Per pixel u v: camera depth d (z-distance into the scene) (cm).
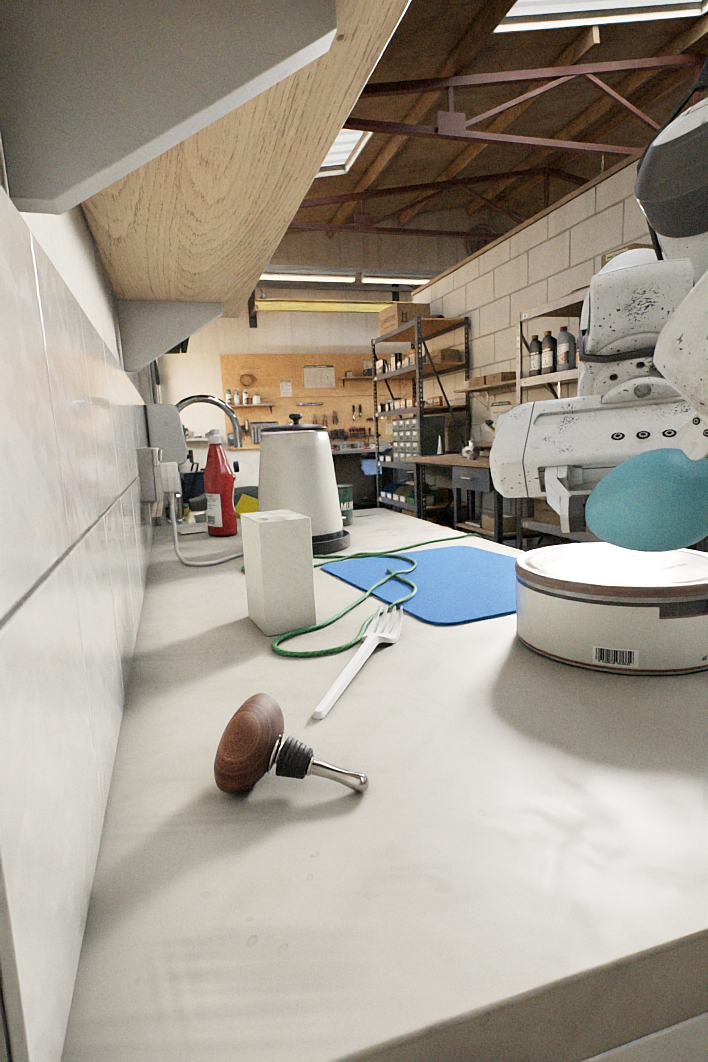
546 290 389.8
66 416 32.6
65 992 21.6
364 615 68.3
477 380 445.3
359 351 818.0
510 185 780.0
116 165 28.8
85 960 24.5
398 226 810.5
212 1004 22.3
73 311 39.4
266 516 64.7
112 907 27.2
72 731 26.6
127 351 94.3
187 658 57.4
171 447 150.5
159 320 95.1
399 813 32.8
